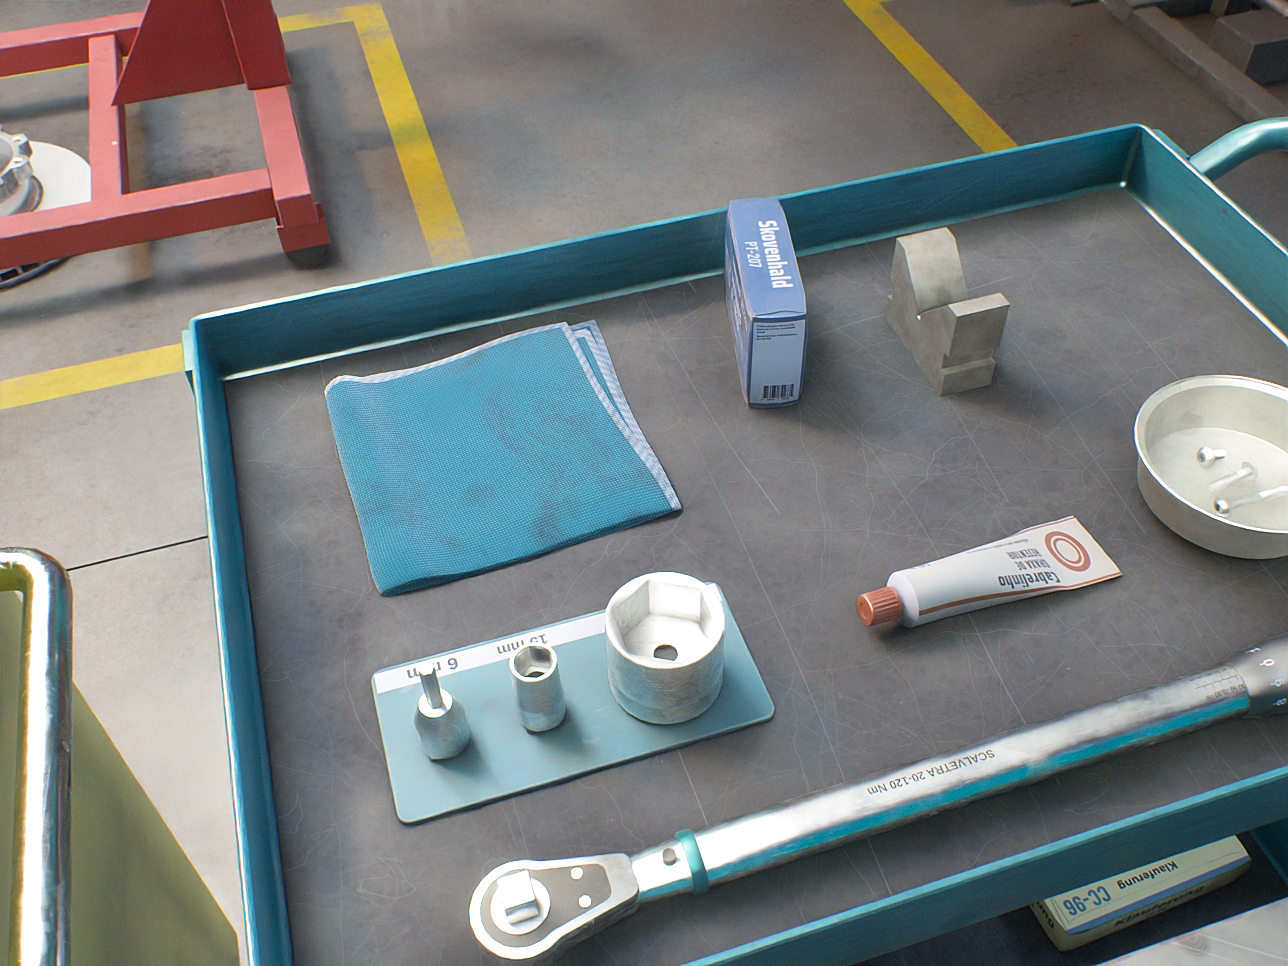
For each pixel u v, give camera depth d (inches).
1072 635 23.11
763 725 21.91
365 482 25.65
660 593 22.00
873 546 24.69
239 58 85.77
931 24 105.44
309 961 19.18
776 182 89.57
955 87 98.18
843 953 18.54
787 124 94.94
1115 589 23.83
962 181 31.43
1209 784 20.94
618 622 21.73
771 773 21.26
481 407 27.43
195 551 66.58
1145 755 21.35
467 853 20.36
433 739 20.84
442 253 84.48
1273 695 21.07
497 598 23.99
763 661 22.85
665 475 25.88
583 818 20.75
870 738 21.69
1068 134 93.16
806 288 30.40
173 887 39.13
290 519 25.51
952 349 26.64
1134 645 22.93
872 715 22.01
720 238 30.29
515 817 20.79
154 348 78.24
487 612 23.76
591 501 25.41
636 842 20.43
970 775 20.15
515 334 29.01
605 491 25.54
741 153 92.29
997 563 23.38
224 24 85.02
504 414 27.27
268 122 84.69
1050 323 29.30
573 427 26.88
